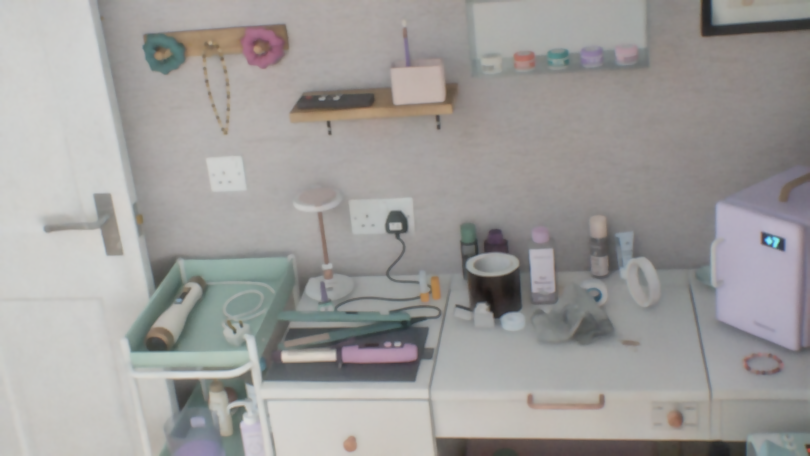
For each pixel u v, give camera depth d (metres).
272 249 2.720
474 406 2.222
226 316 2.556
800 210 2.115
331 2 2.457
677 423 2.132
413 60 2.390
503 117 2.487
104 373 2.743
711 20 2.298
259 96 2.572
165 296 2.627
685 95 2.396
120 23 2.565
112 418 2.790
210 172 2.660
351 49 2.489
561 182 2.521
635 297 2.412
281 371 2.322
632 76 2.400
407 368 2.274
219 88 2.583
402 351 2.267
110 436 2.812
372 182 2.604
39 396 2.809
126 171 2.525
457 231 2.613
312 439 2.300
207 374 2.318
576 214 2.544
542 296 2.438
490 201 2.569
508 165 2.528
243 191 2.674
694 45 2.352
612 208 2.523
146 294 2.625
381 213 2.620
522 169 2.525
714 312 2.340
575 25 2.376
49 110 2.495
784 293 2.128
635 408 2.158
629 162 2.474
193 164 2.670
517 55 2.315
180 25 2.541
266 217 2.689
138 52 2.585
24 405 2.832
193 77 2.584
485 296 2.404
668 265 2.551
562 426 2.203
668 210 2.501
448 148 2.538
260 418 2.395
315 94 2.522
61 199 2.574
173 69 2.541
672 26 2.345
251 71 2.552
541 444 2.526
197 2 2.512
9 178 2.580
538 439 2.544
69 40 2.413
